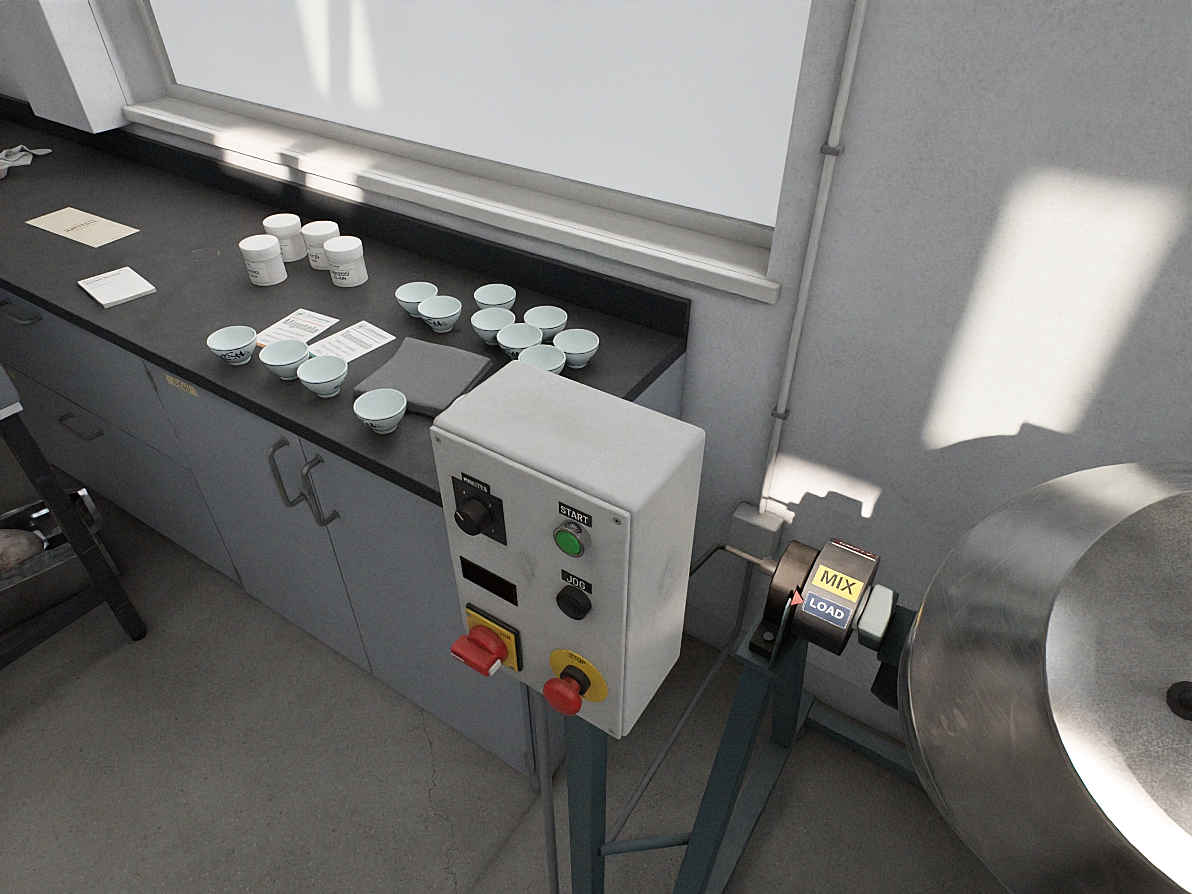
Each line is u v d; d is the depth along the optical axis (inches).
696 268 55.02
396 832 65.09
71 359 71.14
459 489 25.56
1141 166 38.59
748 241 57.79
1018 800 22.61
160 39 84.75
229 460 63.41
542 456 23.29
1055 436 48.16
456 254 68.13
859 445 56.46
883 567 61.42
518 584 26.88
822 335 53.29
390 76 69.65
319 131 77.68
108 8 81.06
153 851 64.06
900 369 51.45
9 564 79.40
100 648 79.71
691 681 76.41
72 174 86.55
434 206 66.37
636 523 21.94
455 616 55.67
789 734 63.00
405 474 46.84
